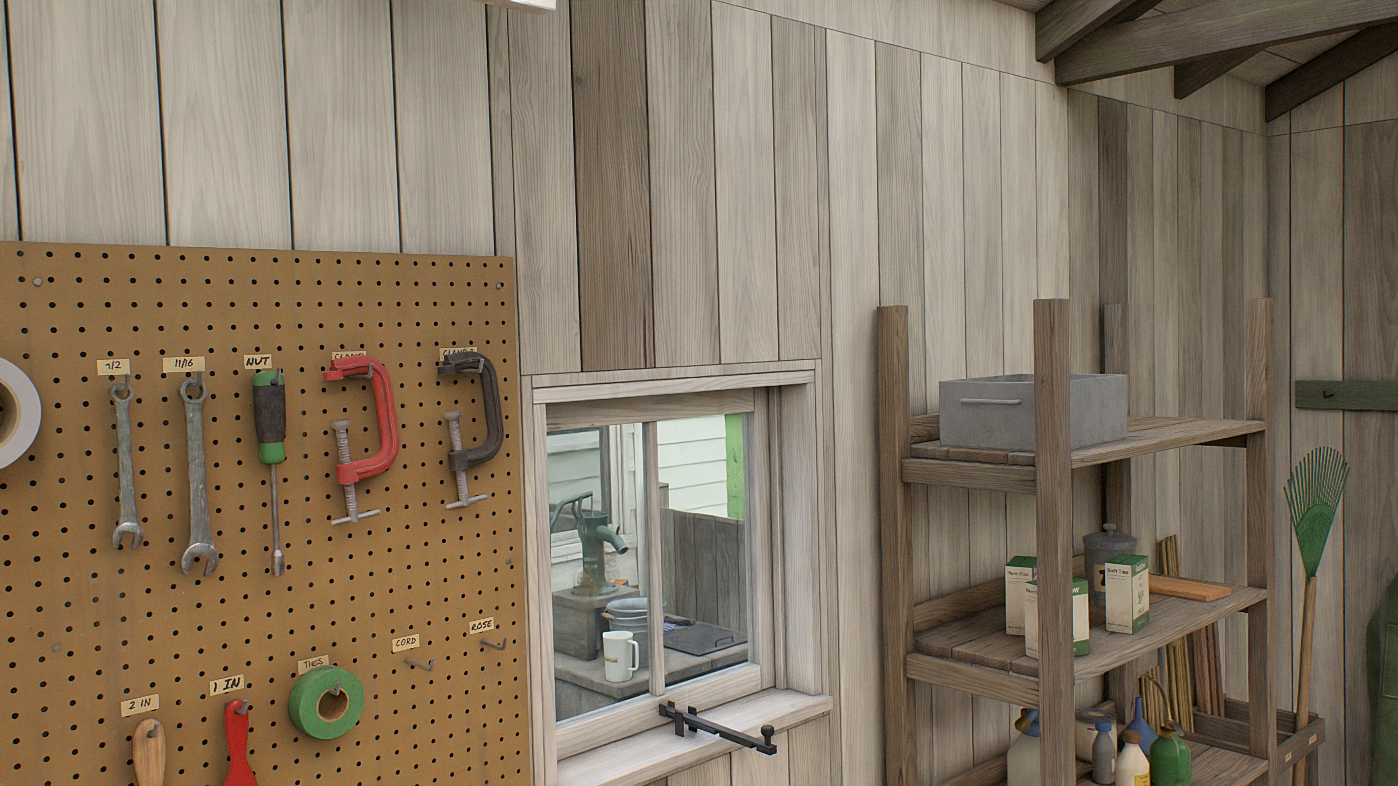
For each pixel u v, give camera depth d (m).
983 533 2.359
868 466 2.093
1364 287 3.197
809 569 1.989
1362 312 3.203
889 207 2.125
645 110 1.710
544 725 1.599
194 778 1.248
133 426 1.200
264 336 1.293
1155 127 2.866
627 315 1.692
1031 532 2.489
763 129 1.887
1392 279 3.146
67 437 1.157
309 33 1.350
